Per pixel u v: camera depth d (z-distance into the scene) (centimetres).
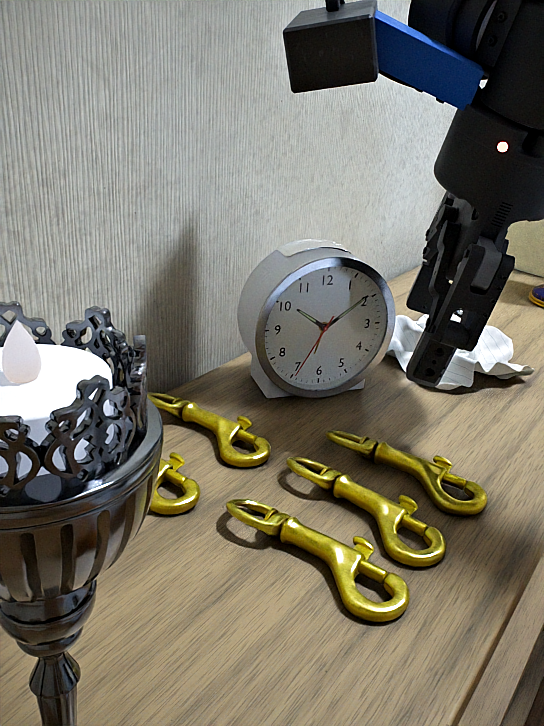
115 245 39.9
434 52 35.6
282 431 42.3
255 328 42.8
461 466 39.8
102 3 34.5
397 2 59.6
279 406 45.3
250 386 47.7
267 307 42.3
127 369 15.8
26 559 13.2
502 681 56.0
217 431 40.2
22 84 32.1
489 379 51.2
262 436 41.6
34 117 33.1
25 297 35.7
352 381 46.8
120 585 29.4
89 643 26.4
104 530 13.8
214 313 50.0
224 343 52.2
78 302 38.8
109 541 14.0
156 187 41.4
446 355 40.9
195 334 48.8
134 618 27.7
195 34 40.5
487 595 30.2
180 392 46.3
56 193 35.4
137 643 26.6
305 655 26.5
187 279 46.3
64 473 12.9
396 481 38.0
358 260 43.0
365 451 38.6
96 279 39.4
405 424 44.0
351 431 42.8
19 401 13.6
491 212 37.4
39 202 34.7
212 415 41.2
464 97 36.7
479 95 38.9
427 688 25.5
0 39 30.6
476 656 27.0
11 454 12.3
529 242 78.0
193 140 42.9
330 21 33.8
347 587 29.0
